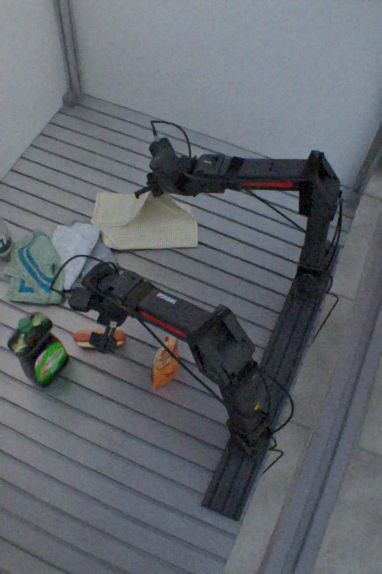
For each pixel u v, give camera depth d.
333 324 2.188
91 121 1.712
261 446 1.136
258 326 1.394
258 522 1.797
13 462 1.182
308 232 1.163
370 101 1.337
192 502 1.160
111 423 1.240
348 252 2.366
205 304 1.418
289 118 1.503
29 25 1.387
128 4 1.397
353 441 0.500
